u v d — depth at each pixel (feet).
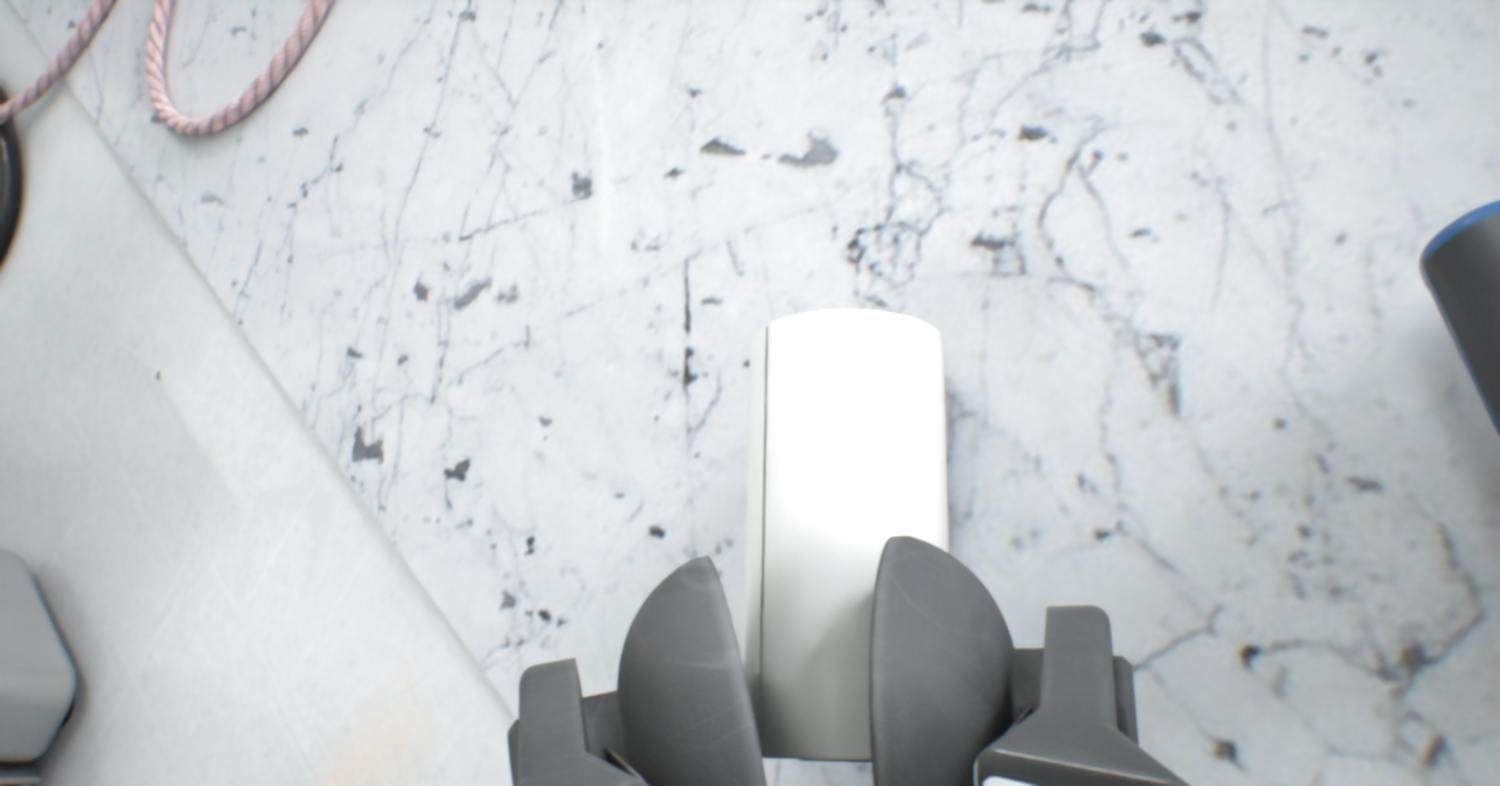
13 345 1.289
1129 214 0.569
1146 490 0.535
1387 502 0.478
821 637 0.513
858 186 0.667
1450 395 0.473
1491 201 0.480
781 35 0.727
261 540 0.935
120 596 1.041
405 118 0.943
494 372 0.813
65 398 1.188
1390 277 0.496
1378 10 0.523
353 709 0.825
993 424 0.586
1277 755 0.480
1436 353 0.479
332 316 0.941
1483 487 0.460
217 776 0.900
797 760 0.608
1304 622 0.486
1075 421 0.562
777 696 0.516
